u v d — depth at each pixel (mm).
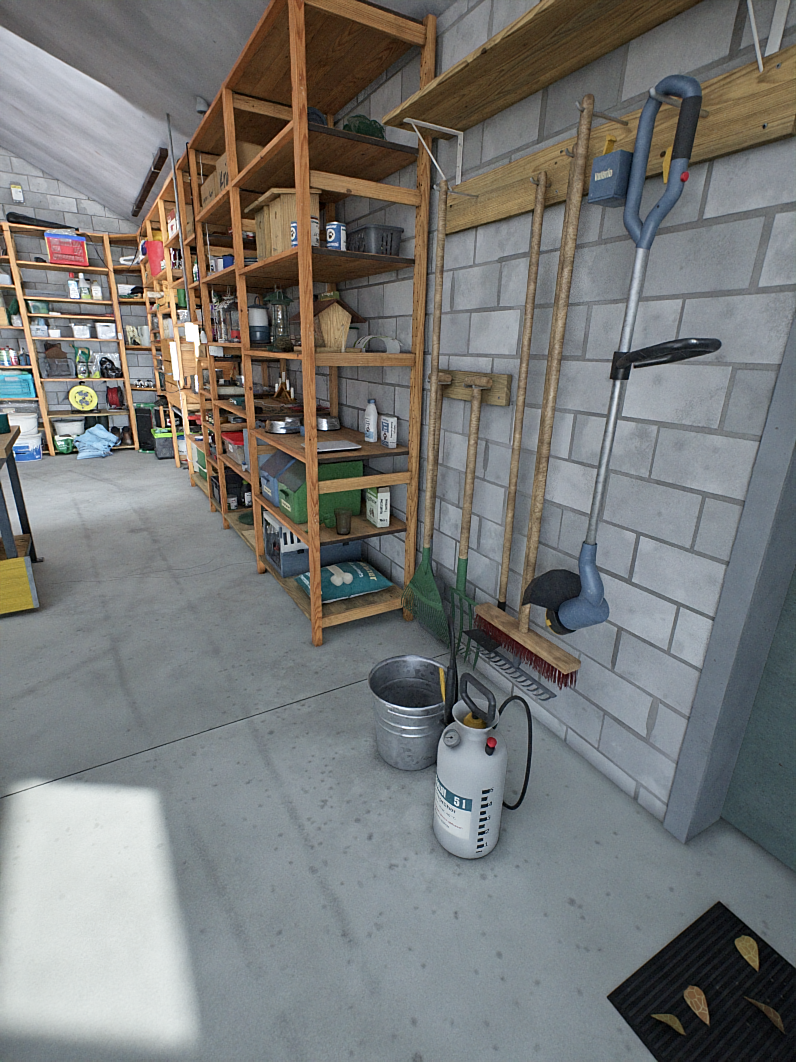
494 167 1638
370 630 2392
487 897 1247
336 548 2735
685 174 1003
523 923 1194
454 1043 989
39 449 5541
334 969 1099
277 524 2580
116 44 2699
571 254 1244
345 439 2450
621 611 1466
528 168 1493
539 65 1322
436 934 1167
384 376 2426
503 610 1851
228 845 1360
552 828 1428
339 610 2326
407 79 1954
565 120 1394
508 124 1565
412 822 1436
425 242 1950
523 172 1510
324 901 1230
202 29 2310
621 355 1158
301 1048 978
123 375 6301
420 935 1164
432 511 2107
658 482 1313
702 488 1218
